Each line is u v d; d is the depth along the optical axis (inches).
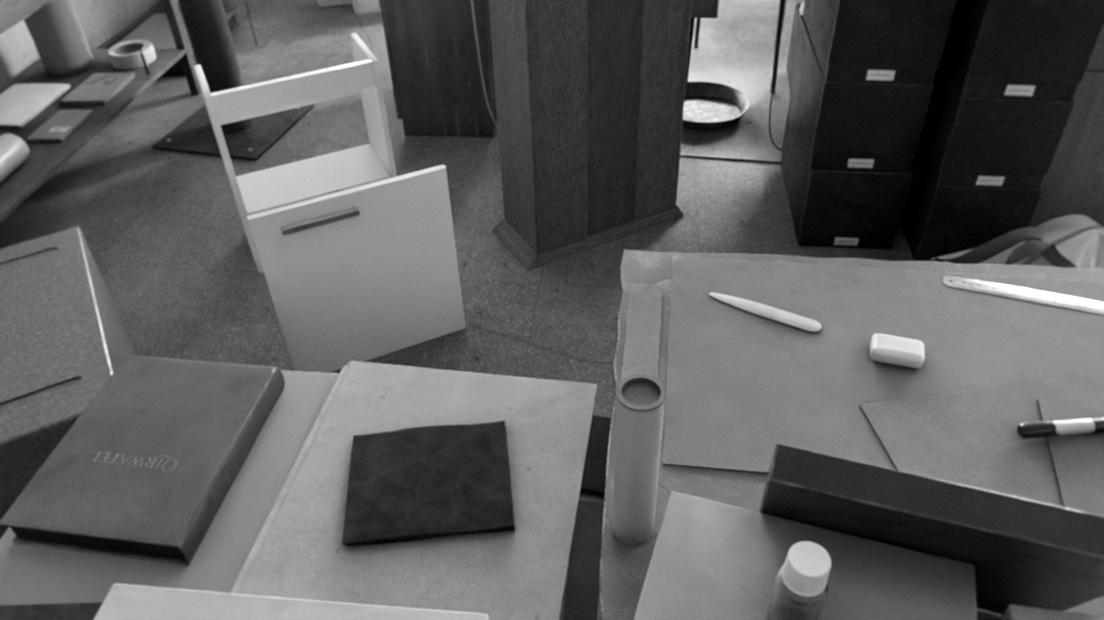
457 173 123.13
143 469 40.52
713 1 116.73
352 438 43.06
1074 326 43.00
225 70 128.34
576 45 89.00
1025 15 82.39
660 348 42.80
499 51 92.59
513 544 37.79
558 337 94.11
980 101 88.58
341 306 86.38
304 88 94.24
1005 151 91.90
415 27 121.17
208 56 126.17
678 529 27.28
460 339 94.32
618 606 31.59
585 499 58.02
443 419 43.93
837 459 24.35
